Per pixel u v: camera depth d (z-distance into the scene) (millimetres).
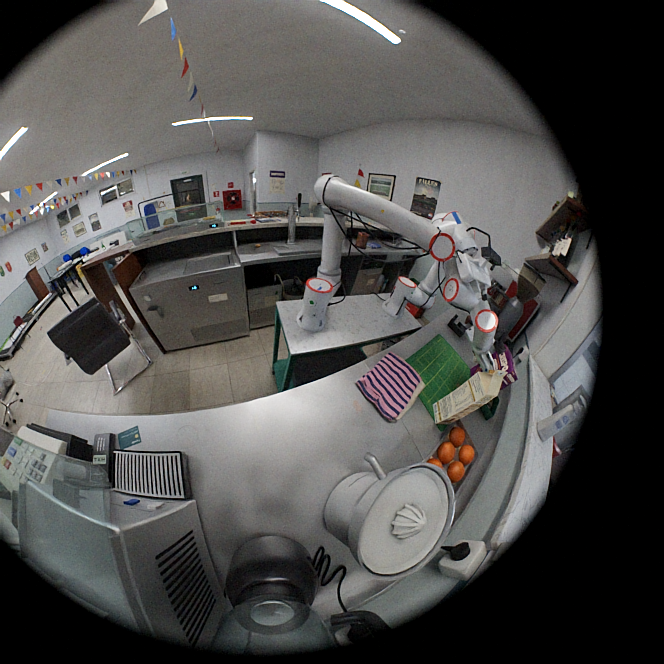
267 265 1884
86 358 820
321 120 1724
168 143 2364
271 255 1250
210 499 209
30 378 895
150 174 3643
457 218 221
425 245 286
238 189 4879
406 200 1573
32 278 1970
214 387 1317
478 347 221
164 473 232
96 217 3698
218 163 4113
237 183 4729
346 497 154
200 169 4090
